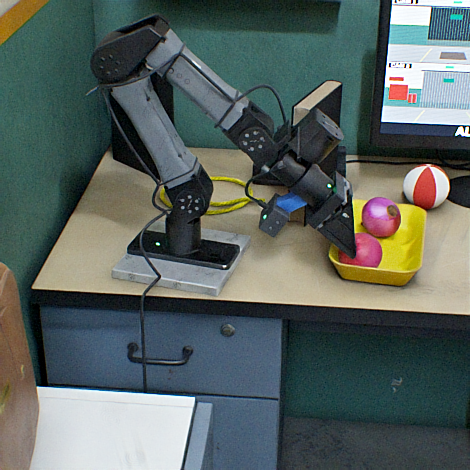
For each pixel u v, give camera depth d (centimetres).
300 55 192.1
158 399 99.7
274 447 166.4
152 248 158.0
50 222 167.9
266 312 149.2
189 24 191.1
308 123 143.2
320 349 226.9
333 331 219.3
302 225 172.1
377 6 185.9
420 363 226.1
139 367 160.6
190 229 154.0
